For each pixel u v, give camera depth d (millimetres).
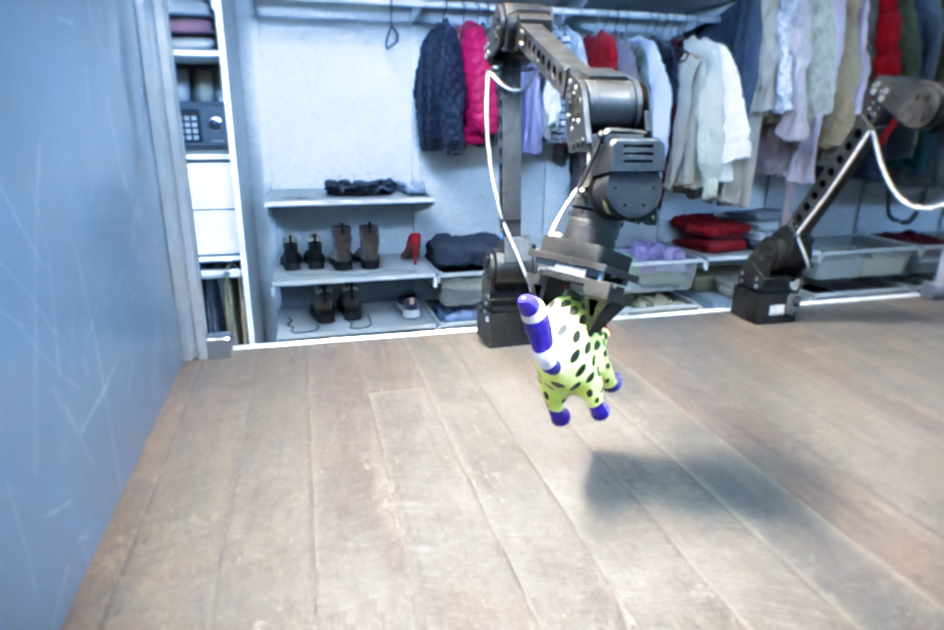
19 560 460
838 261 3016
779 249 1237
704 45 2447
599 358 679
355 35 2525
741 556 612
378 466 766
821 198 1145
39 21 567
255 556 607
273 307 2762
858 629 524
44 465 514
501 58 1040
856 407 931
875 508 689
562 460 782
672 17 2543
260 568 591
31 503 486
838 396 968
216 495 704
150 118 963
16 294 487
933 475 753
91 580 573
